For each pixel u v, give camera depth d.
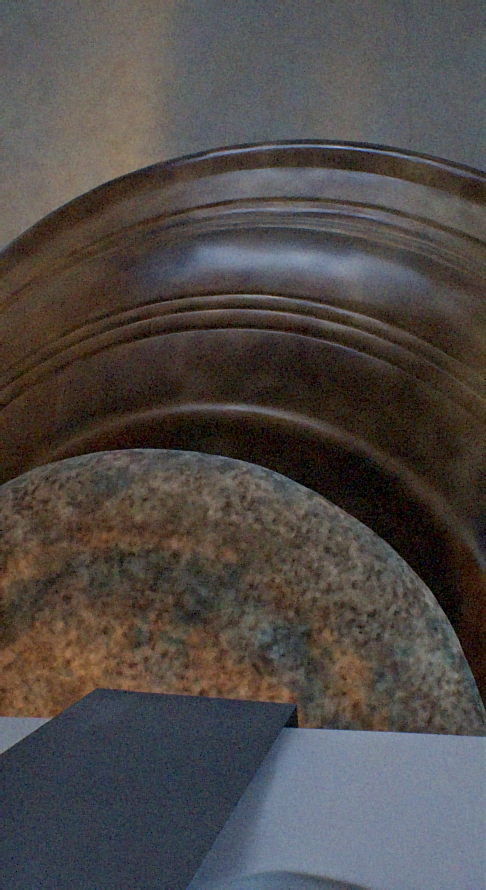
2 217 0.237
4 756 0.055
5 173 0.236
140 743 0.059
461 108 0.221
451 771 0.062
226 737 0.061
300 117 0.226
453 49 0.221
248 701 0.069
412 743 0.065
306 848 0.052
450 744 0.065
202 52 0.228
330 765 0.062
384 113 0.224
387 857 0.051
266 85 0.227
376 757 0.063
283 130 0.227
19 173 0.236
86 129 0.233
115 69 0.231
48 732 0.060
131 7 0.230
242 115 0.228
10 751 0.056
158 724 0.062
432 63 0.222
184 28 0.229
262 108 0.227
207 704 0.068
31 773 0.053
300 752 0.063
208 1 0.228
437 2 0.221
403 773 0.061
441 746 0.065
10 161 0.236
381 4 0.223
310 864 0.050
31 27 0.233
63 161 0.234
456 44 0.221
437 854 0.052
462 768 0.062
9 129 0.235
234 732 0.062
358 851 0.052
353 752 0.064
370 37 0.223
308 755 0.063
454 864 0.051
